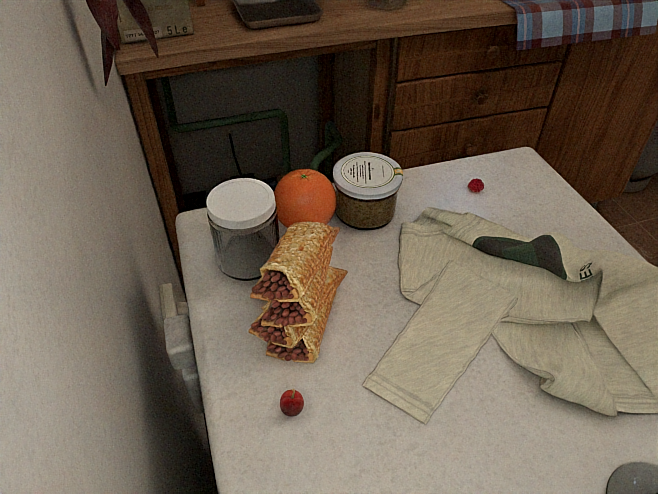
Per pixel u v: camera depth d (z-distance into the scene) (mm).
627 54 1415
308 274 474
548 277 562
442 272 574
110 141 750
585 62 1391
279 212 606
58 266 375
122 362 518
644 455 439
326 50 1174
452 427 461
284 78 1729
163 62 1032
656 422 461
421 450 446
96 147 628
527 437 453
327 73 1713
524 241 612
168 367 850
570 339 522
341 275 553
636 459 436
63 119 485
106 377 442
